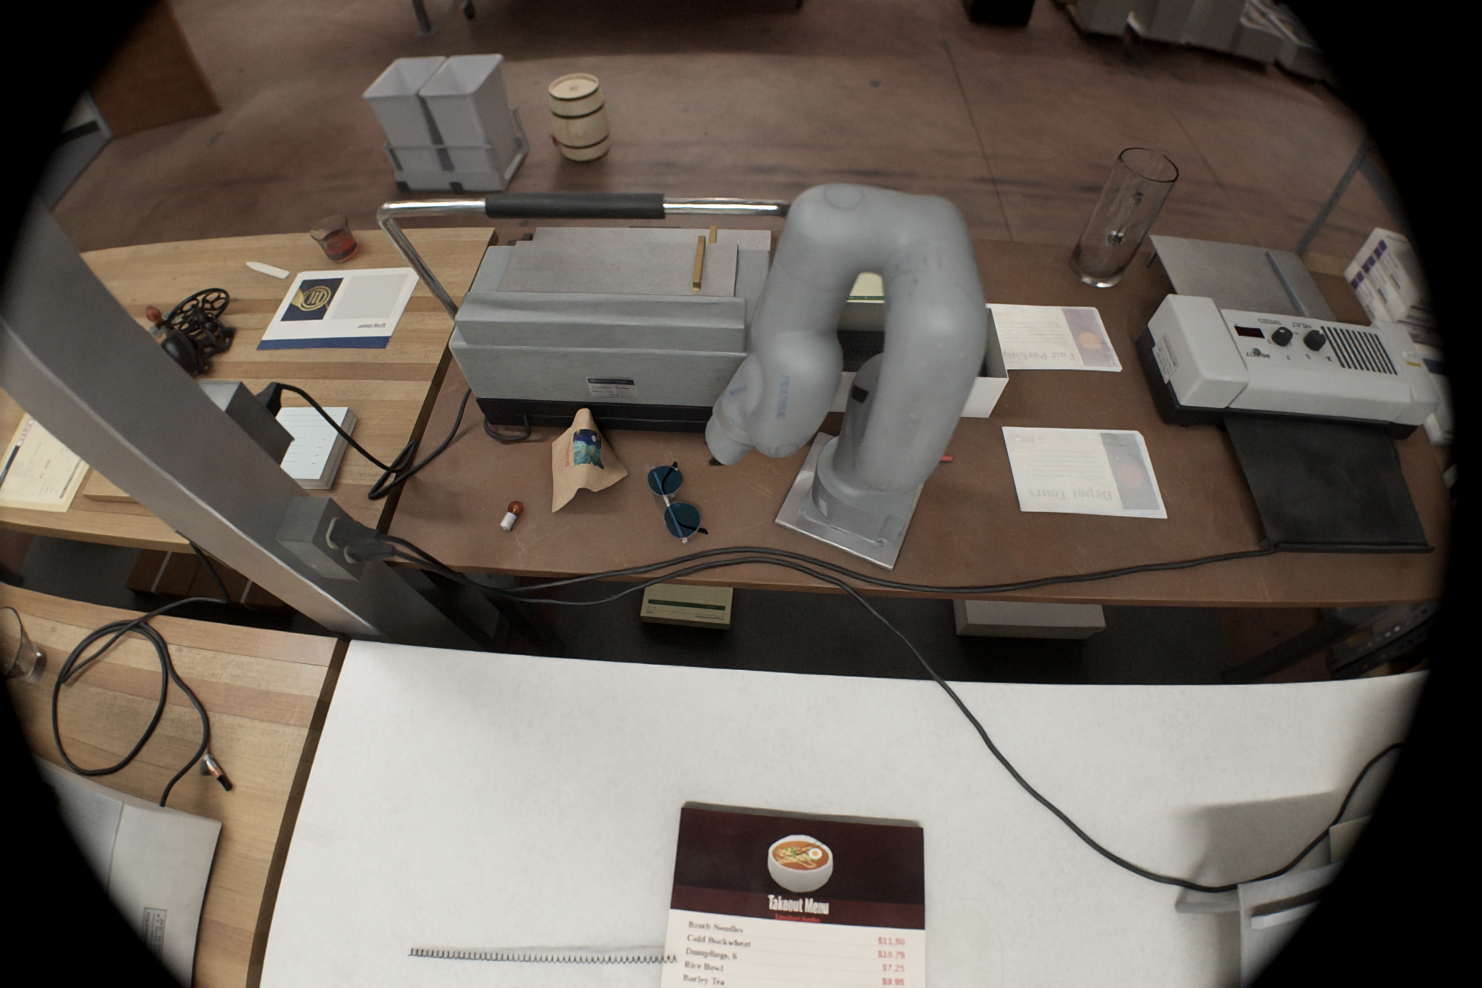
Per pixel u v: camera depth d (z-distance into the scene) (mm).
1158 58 3566
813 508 922
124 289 1286
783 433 672
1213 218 2691
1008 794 728
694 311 813
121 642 849
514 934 665
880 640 1536
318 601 770
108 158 3440
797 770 753
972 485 953
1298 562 864
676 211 685
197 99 3460
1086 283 1180
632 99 3284
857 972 627
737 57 3512
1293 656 1217
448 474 991
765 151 2979
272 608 1576
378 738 782
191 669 829
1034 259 1218
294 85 3659
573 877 697
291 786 749
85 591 1647
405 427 1043
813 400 628
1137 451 973
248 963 635
